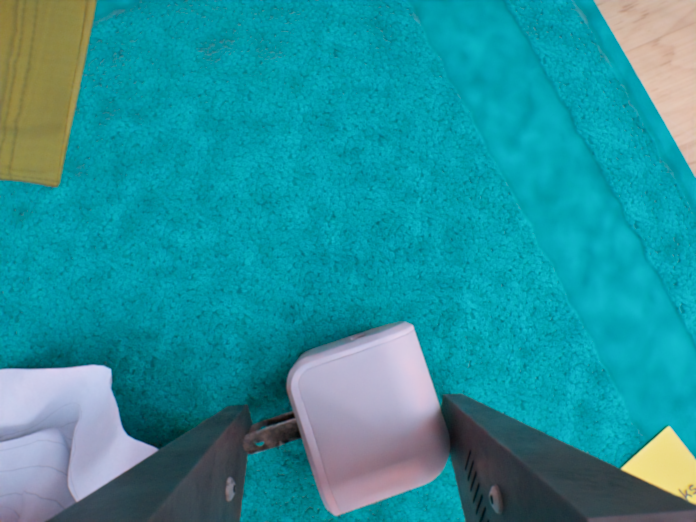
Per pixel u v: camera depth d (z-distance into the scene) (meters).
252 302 0.174
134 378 0.169
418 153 0.182
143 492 0.087
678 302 0.180
